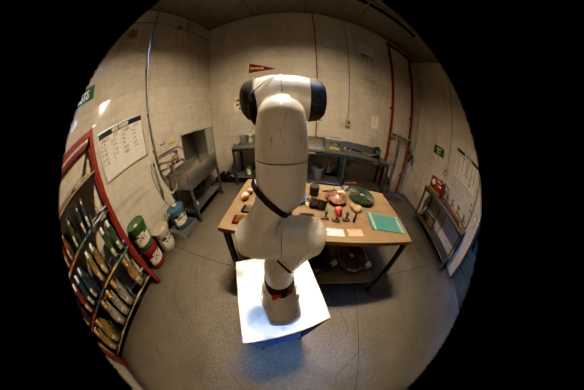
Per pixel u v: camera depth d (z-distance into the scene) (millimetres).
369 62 1360
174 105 1591
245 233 314
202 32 1269
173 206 1724
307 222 325
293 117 190
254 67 2060
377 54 1119
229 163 3420
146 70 695
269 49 1779
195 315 1010
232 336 903
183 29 780
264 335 399
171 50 915
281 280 391
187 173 1712
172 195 1981
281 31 1465
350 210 980
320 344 806
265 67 2036
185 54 1266
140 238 1084
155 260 1310
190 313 1014
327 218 903
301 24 1265
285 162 216
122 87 456
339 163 2863
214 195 2815
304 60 1817
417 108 1325
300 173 235
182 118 1885
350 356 622
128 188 1058
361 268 1160
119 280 740
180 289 1210
